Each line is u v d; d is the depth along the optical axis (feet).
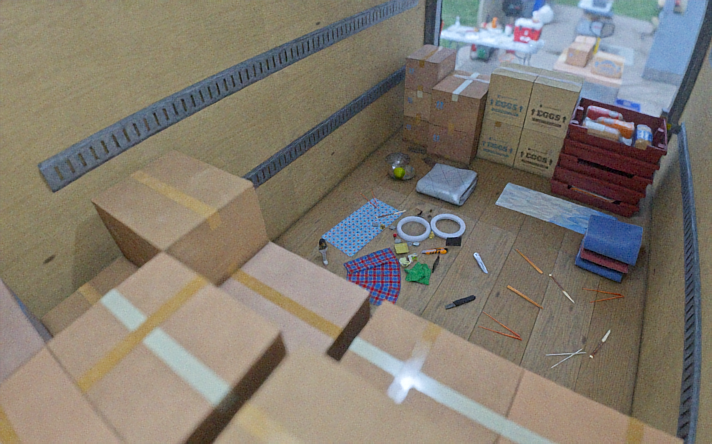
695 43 7.900
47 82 3.906
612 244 7.108
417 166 10.755
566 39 29.612
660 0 31.022
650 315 6.380
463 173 9.817
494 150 10.560
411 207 9.398
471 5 38.338
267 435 2.444
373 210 9.373
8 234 4.040
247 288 4.663
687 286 5.108
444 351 3.928
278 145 7.726
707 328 4.111
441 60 9.905
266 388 2.694
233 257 4.747
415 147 11.508
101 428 2.456
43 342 2.990
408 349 3.966
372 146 11.246
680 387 4.202
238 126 6.662
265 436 2.439
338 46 8.270
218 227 4.356
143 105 5.047
